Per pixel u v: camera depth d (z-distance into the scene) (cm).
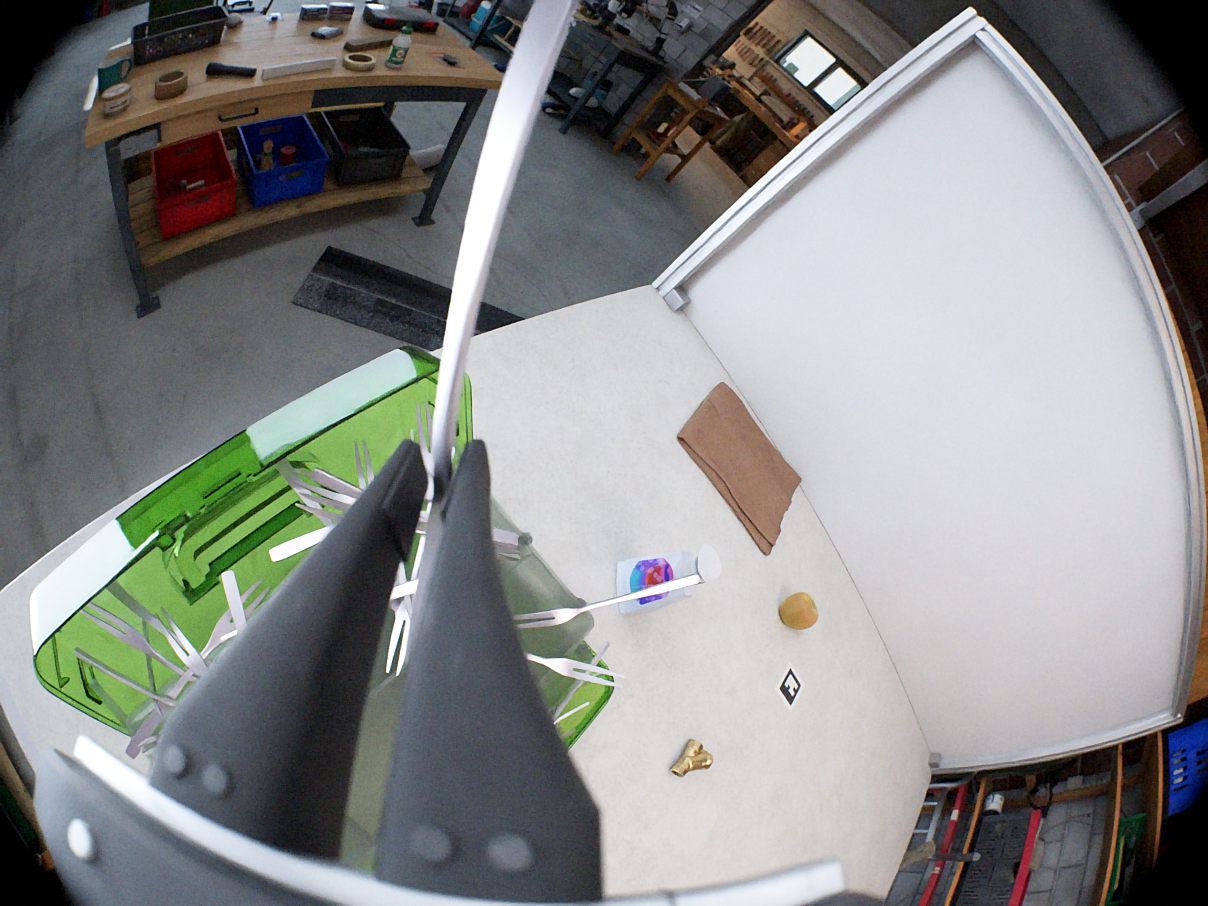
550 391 65.6
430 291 164.2
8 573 42.3
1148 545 38.1
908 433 72.4
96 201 81.0
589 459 64.7
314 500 23.2
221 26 51.9
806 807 61.2
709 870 47.3
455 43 116.7
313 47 77.3
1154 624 37.0
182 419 96.6
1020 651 66.3
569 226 230.6
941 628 80.8
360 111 136.7
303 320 130.5
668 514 69.0
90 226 79.3
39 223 59.1
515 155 6.4
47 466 61.2
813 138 56.1
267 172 103.3
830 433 84.0
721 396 85.9
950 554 74.2
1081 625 53.1
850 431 80.8
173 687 15.5
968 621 75.1
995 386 56.9
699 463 76.5
